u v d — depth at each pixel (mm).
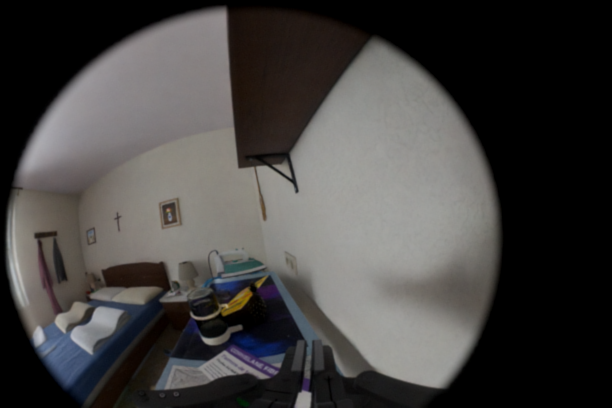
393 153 83
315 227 335
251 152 347
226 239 1501
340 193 210
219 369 181
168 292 1339
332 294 286
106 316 627
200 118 1068
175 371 162
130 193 1354
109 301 1049
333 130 163
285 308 380
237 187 1454
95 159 824
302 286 501
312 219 343
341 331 238
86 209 1274
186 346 245
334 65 53
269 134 264
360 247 185
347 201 197
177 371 163
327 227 279
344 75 65
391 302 117
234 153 1410
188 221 1454
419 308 69
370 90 54
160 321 1073
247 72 86
